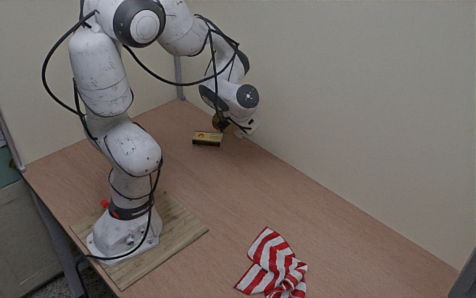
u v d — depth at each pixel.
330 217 1.300
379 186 1.231
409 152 1.104
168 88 1.808
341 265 1.156
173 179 1.434
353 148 1.245
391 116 1.099
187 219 1.274
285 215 1.305
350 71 1.136
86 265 1.861
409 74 1.011
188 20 0.954
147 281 1.108
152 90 1.749
